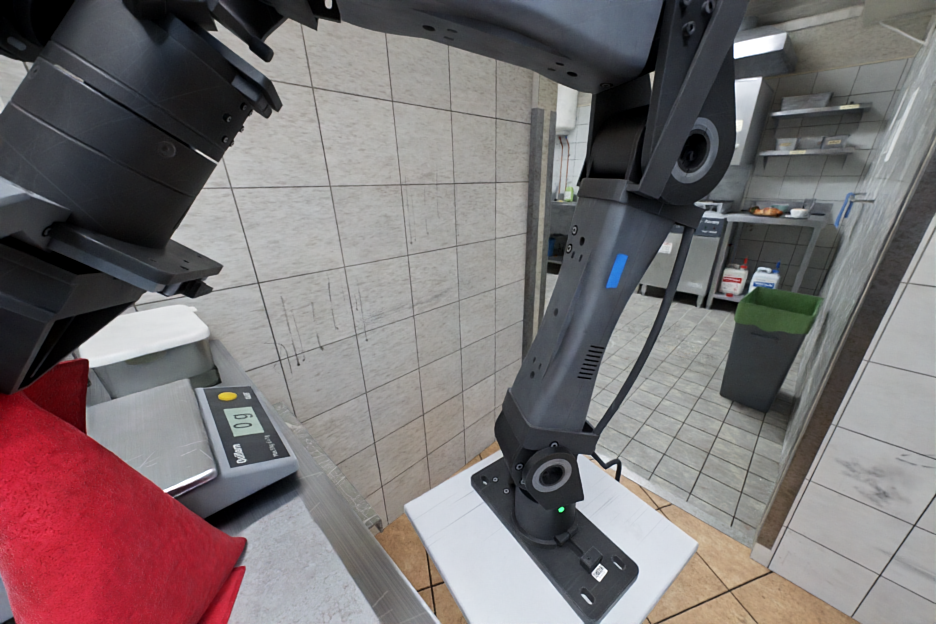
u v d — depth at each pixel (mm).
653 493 1442
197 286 198
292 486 395
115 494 221
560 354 274
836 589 1054
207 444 367
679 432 1781
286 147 754
